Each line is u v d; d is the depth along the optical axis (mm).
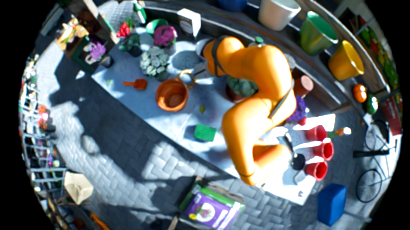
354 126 1537
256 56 209
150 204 1283
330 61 333
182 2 400
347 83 343
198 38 755
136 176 1355
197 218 986
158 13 723
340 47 261
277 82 209
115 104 1541
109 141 1433
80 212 900
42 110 1184
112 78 691
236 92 529
